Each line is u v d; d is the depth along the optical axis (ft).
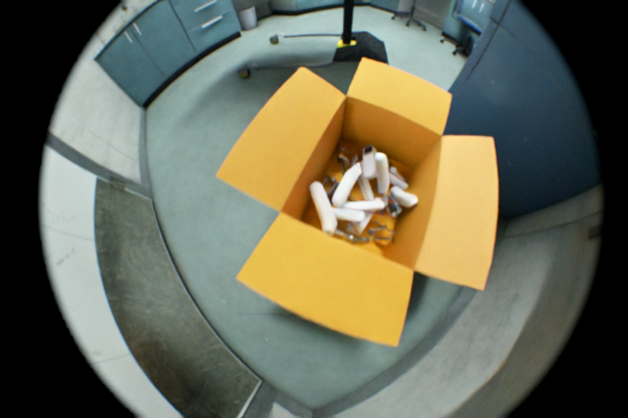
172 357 0.614
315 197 1.413
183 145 2.102
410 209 1.382
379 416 0.594
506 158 1.024
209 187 1.862
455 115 1.314
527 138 0.666
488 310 0.836
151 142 2.248
